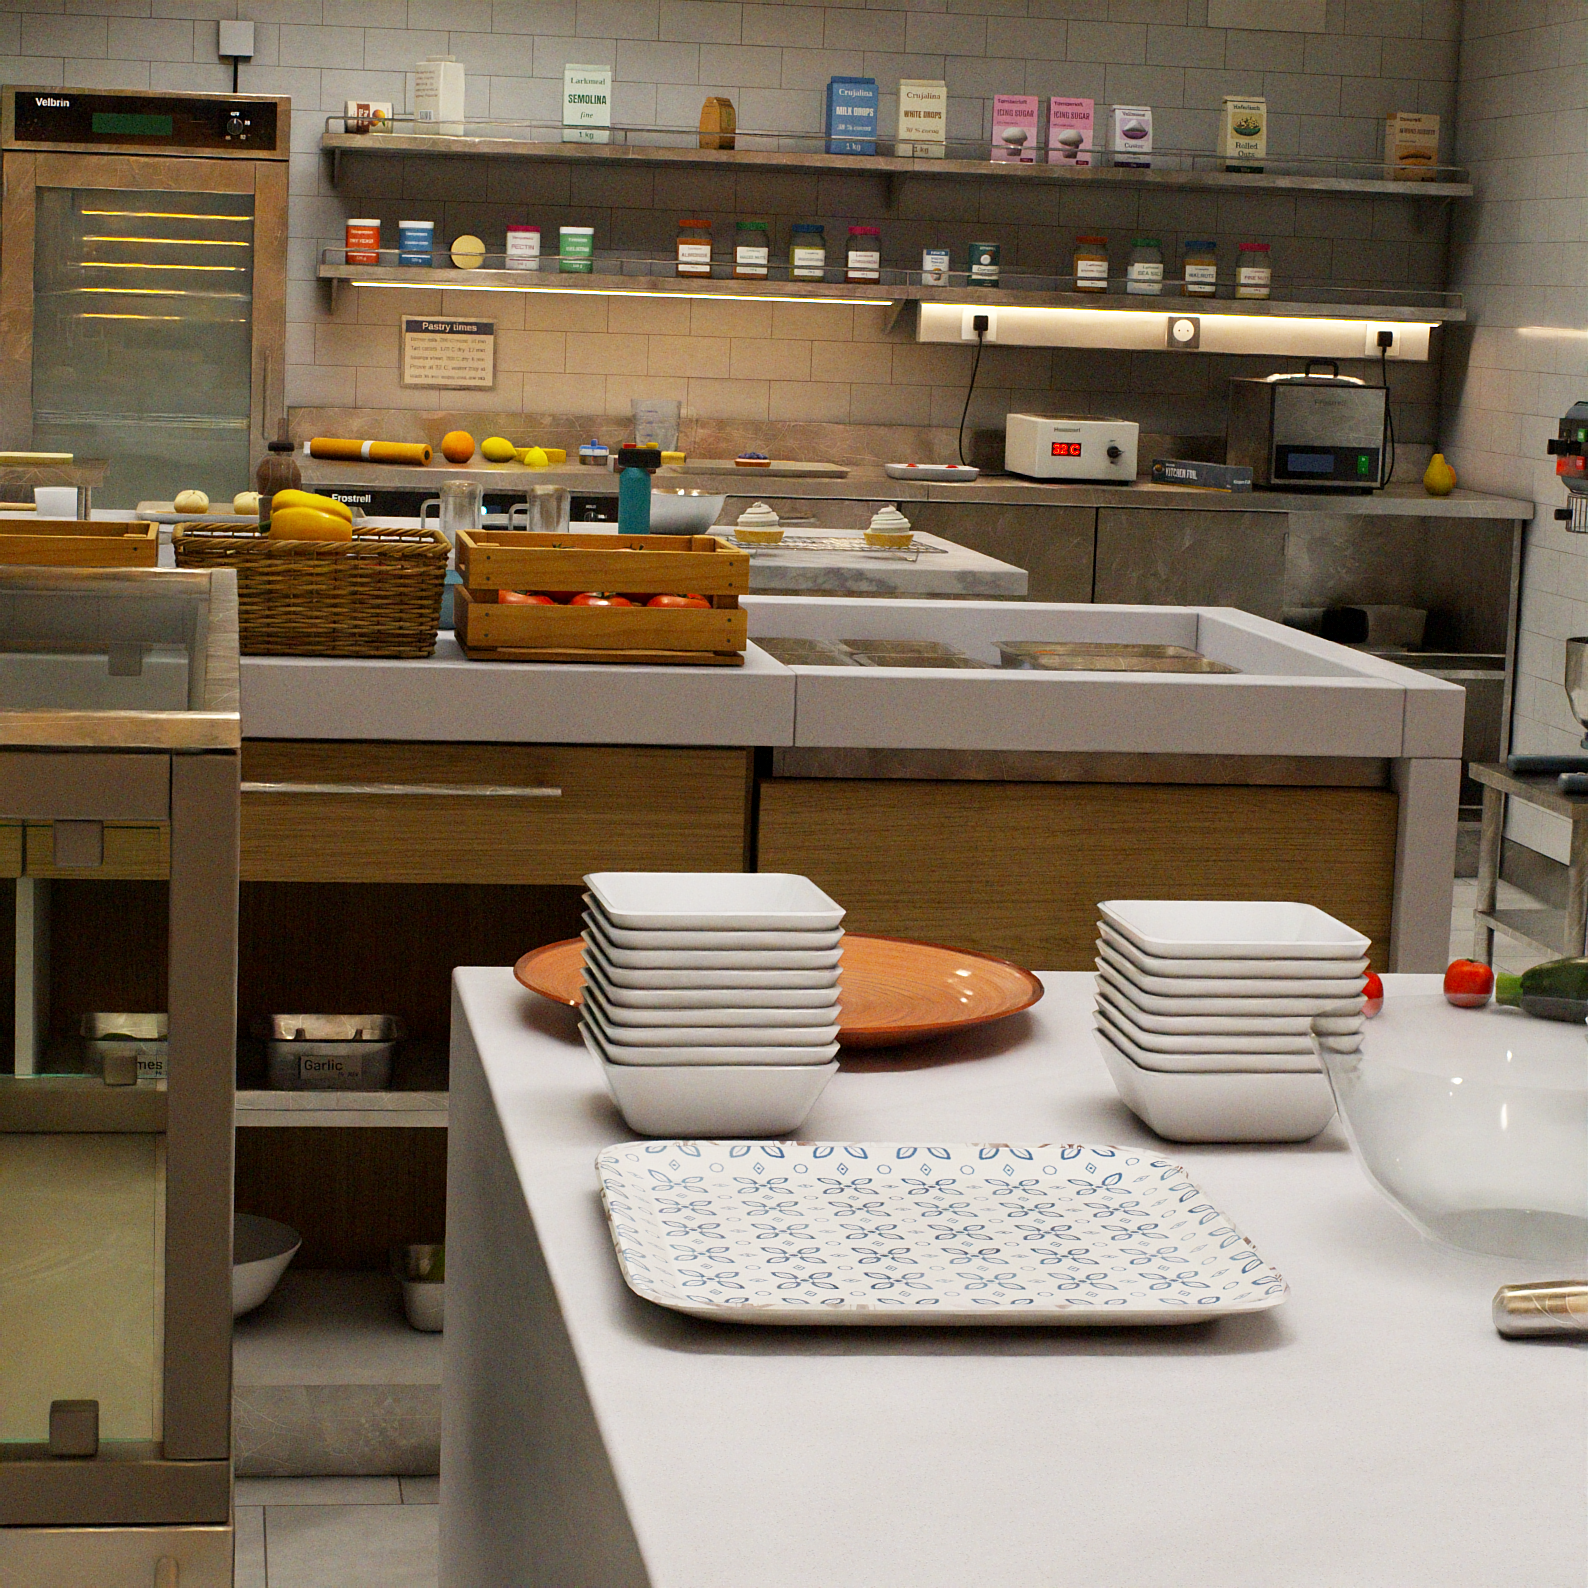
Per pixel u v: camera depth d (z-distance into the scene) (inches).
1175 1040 68.77
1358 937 69.83
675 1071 67.79
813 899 70.36
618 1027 67.60
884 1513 48.14
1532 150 332.03
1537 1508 49.26
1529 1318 57.08
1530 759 275.05
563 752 152.53
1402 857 158.04
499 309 341.42
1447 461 354.23
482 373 341.73
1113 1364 55.29
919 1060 76.65
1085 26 346.24
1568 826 320.86
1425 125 344.49
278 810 151.01
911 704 153.36
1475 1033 81.72
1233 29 348.50
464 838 152.40
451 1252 83.72
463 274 329.55
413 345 340.36
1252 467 334.75
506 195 340.01
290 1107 155.02
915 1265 59.35
